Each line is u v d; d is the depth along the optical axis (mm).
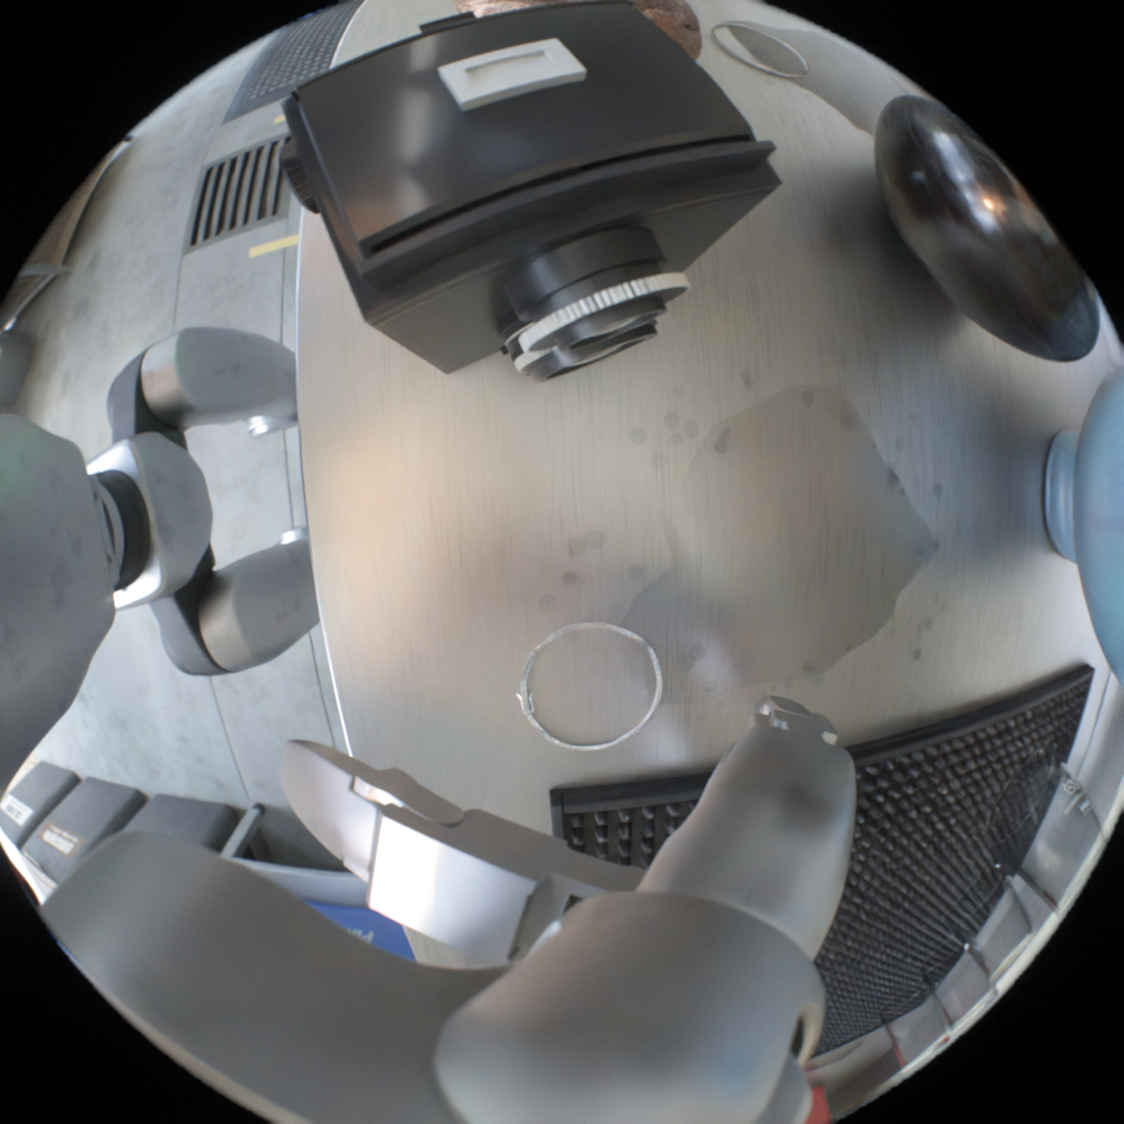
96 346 969
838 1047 362
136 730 1224
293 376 578
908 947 307
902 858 281
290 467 1087
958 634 249
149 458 349
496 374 213
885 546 235
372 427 216
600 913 70
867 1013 339
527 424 219
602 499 227
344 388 212
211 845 1106
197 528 402
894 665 251
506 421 218
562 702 247
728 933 63
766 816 97
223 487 1088
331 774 124
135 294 949
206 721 1219
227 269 966
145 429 381
